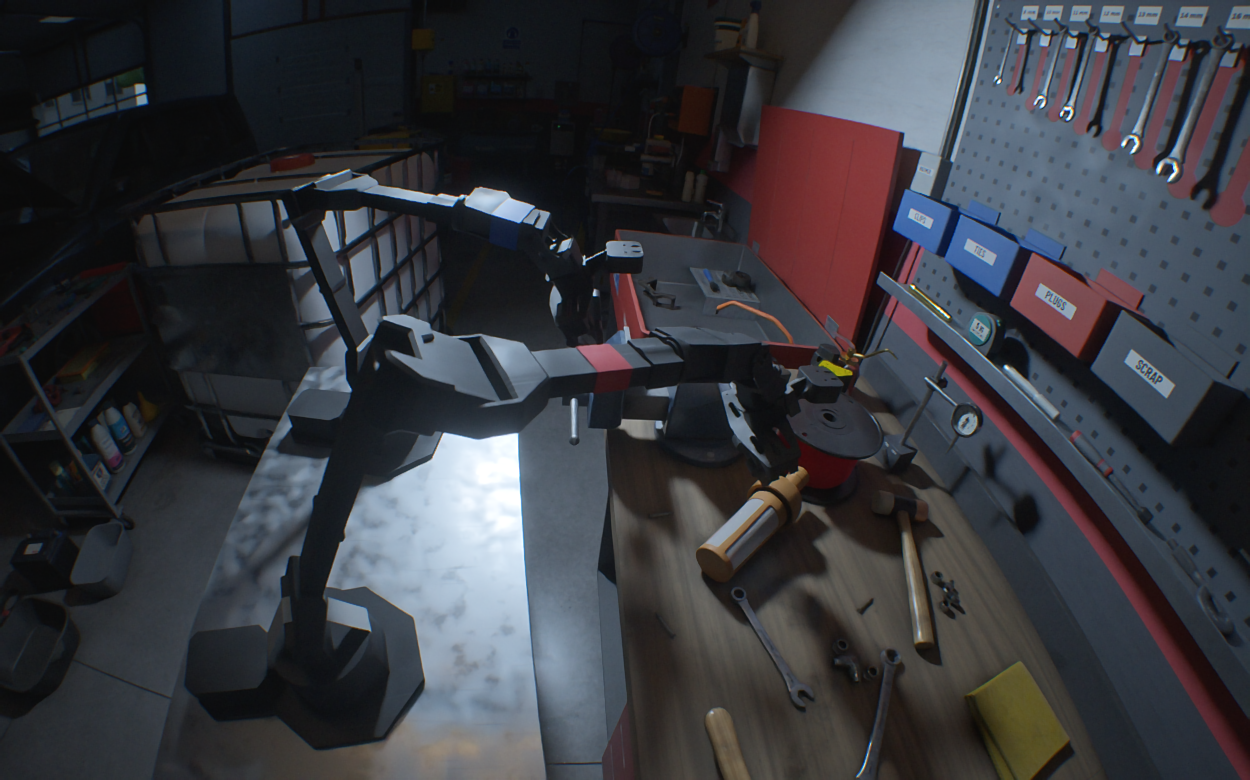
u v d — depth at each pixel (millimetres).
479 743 424
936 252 668
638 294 1802
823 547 669
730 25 1686
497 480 741
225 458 1717
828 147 1117
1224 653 197
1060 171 499
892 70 921
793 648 531
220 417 1558
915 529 711
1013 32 488
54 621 901
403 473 723
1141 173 356
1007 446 685
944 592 593
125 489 1459
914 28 801
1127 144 347
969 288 746
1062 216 513
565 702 1227
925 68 802
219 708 365
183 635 1089
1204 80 218
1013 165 596
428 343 324
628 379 396
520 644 528
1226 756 197
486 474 748
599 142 3738
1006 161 611
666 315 1679
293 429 736
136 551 1258
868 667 497
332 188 492
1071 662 455
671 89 3444
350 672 392
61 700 729
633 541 649
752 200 1749
